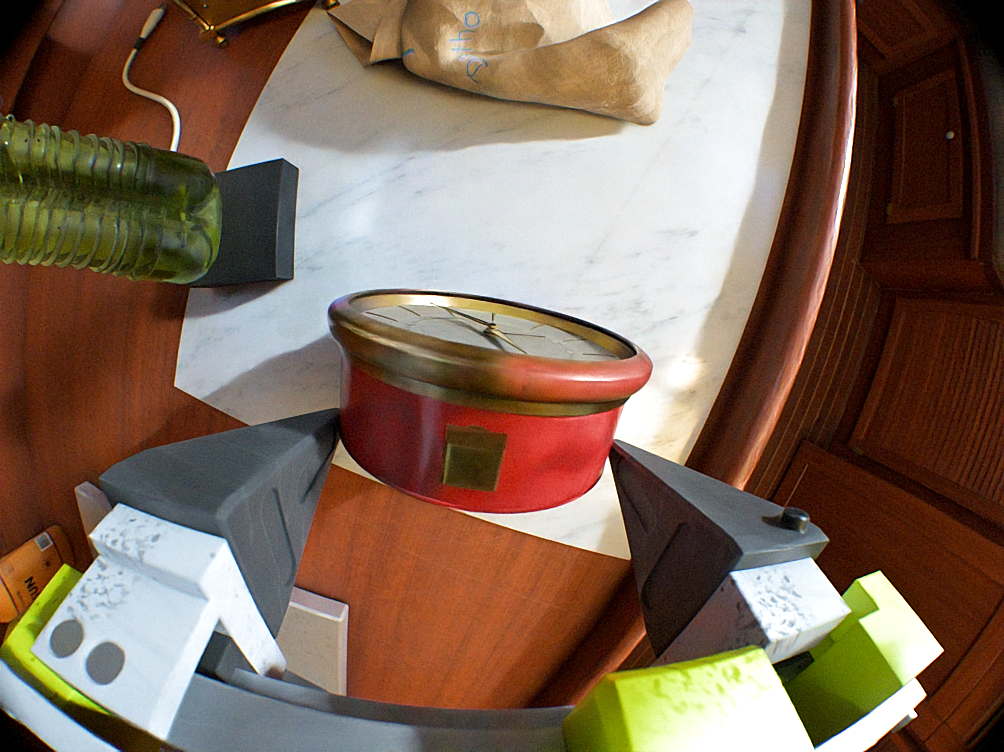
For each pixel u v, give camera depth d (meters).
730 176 0.135
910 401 0.734
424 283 0.144
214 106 0.121
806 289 0.125
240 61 0.116
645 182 0.136
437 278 0.143
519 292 0.145
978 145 0.354
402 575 0.175
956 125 0.411
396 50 0.104
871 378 0.922
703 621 0.051
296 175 0.129
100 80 0.103
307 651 0.171
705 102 0.127
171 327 0.144
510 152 0.133
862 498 0.719
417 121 0.129
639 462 0.087
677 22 0.081
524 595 0.179
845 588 0.653
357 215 0.137
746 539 0.050
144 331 0.144
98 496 0.156
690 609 0.055
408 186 0.135
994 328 0.447
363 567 0.174
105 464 0.160
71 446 0.157
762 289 0.148
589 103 0.114
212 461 0.050
